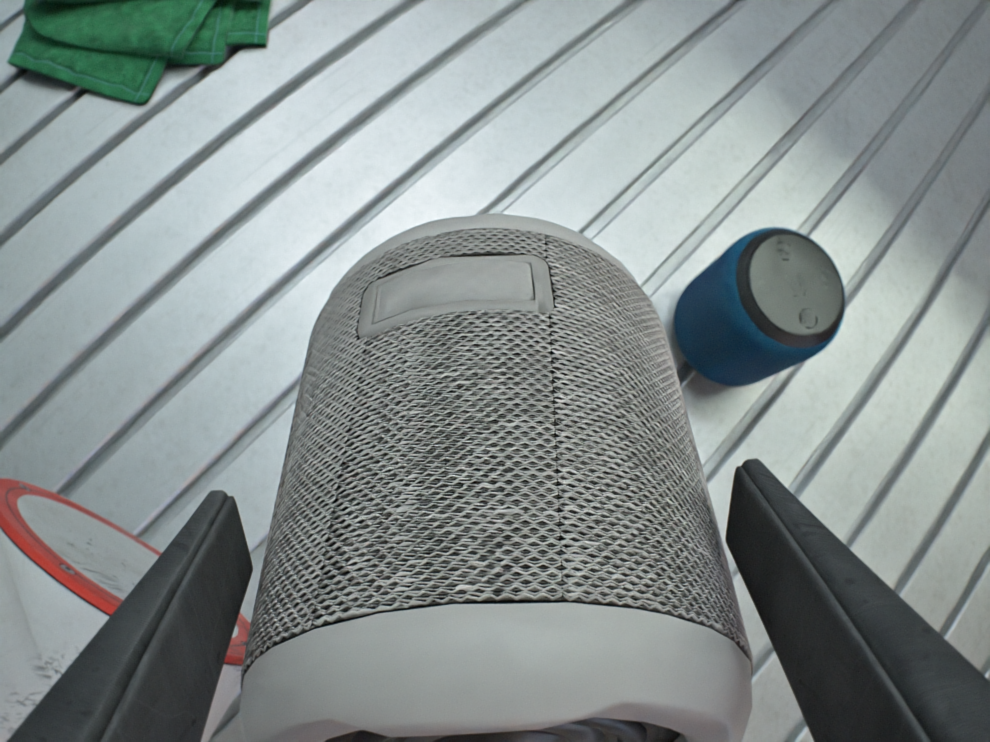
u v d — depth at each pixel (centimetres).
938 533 46.4
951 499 48.1
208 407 41.8
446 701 8.1
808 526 9.1
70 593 18.7
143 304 43.8
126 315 42.9
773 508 9.8
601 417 11.1
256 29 47.1
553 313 12.5
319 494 10.8
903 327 50.8
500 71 49.5
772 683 42.4
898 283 50.2
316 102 47.1
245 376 42.5
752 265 37.3
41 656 18.2
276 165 45.7
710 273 40.3
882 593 7.7
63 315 41.7
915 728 5.9
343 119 47.1
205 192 44.7
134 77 45.1
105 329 42.0
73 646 18.6
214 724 23.0
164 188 45.3
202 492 40.6
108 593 19.8
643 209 48.5
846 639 7.3
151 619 8.0
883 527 45.7
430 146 47.4
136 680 7.1
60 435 40.1
